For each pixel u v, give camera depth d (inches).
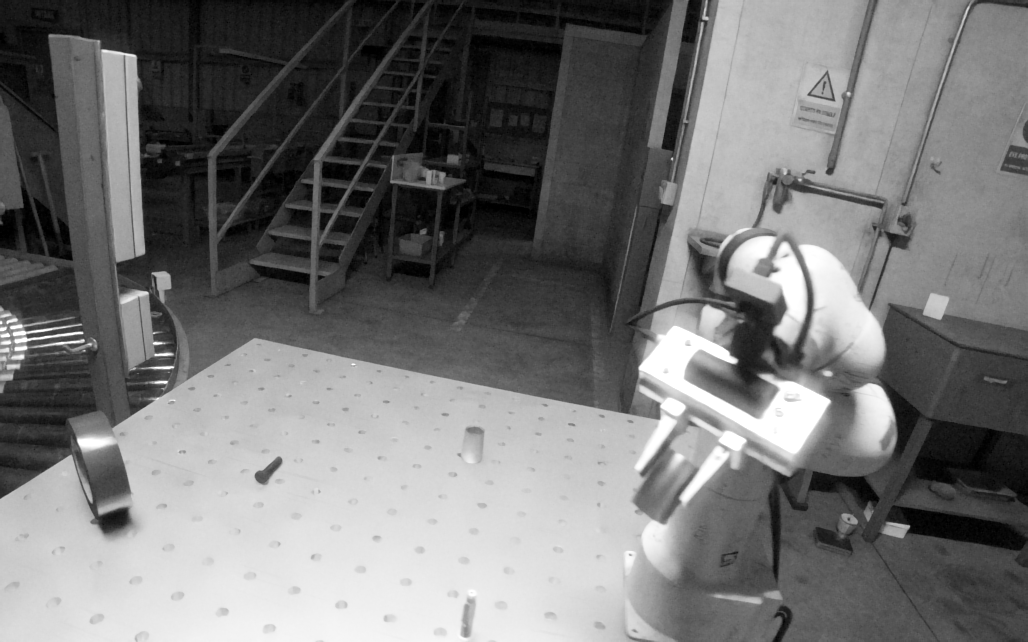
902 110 77.56
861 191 82.92
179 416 29.72
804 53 77.37
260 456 27.63
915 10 72.47
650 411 102.44
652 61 157.95
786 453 12.89
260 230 228.63
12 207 105.65
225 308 140.31
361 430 31.57
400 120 274.77
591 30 202.07
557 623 20.33
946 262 84.18
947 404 71.01
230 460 26.87
